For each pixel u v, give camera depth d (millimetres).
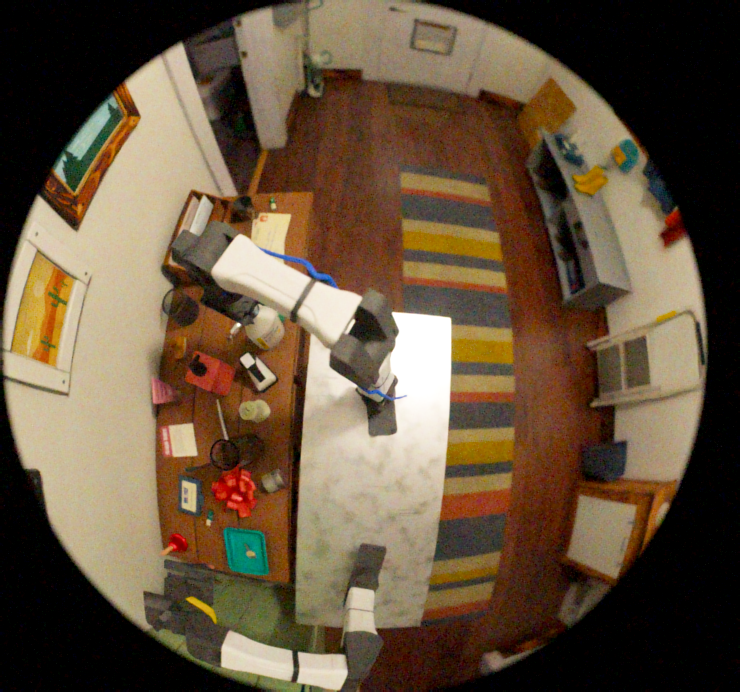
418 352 839
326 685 245
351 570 706
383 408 724
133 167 544
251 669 242
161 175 686
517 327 1772
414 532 736
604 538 1090
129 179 545
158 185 687
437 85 2276
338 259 1818
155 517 719
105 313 560
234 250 374
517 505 1541
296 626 716
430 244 1861
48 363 364
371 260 1824
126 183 538
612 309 1614
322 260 1813
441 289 1798
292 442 842
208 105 1936
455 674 1205
